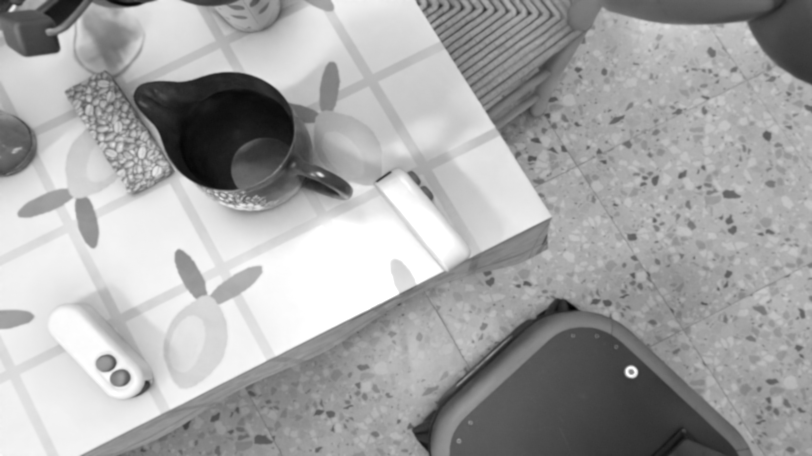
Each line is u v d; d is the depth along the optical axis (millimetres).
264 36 621
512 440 1053
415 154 602
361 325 684
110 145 594
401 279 585
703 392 1296
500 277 1337
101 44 623
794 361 1302
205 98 511
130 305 587
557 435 1052
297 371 1318
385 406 1305
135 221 598
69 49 623
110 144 594
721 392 1296
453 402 1082
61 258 594
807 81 233
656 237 1343
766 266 1330
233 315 584
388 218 593
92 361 553
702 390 1297
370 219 594
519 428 1055
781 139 1367
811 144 1365
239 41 621
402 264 587
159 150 595
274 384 1315
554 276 1336
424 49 616
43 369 580
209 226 596
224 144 590
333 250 590
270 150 601
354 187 598
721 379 1300
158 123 486
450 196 595
